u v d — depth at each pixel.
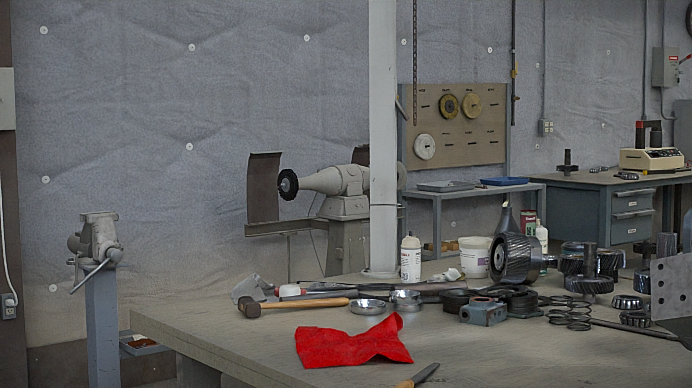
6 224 4.045
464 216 6.111
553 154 6.595
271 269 5.201
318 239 5.392
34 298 4.405
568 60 6.614
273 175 4.819
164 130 4.746
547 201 6.260
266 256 5.173
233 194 5.015
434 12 5.792
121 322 4.675
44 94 4.347
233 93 4.968
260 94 5.067
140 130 4.664
